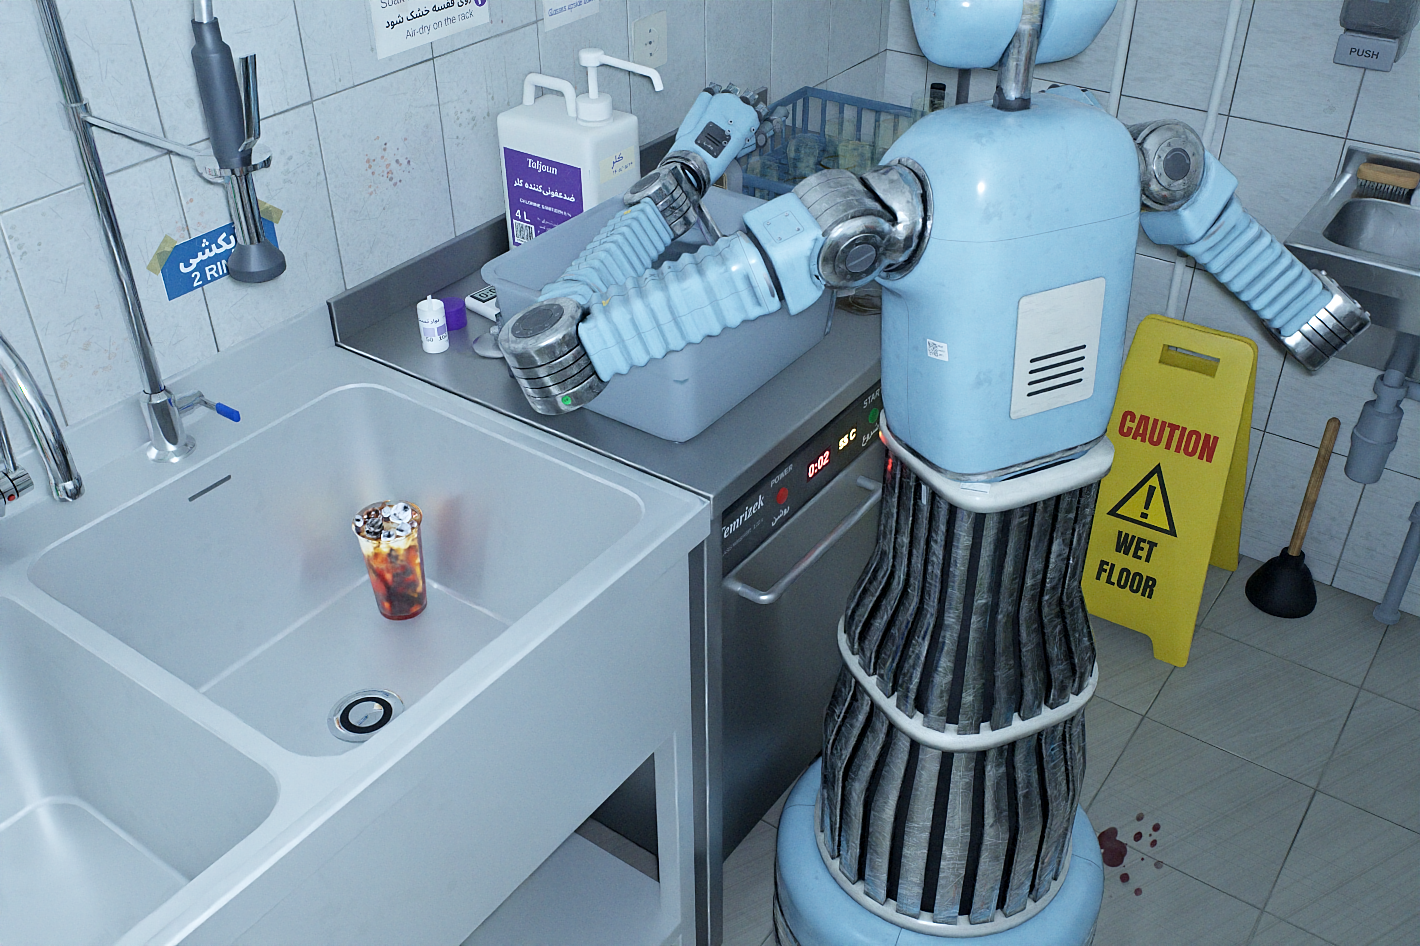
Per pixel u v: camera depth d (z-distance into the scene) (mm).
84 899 1359
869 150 2254
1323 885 2104
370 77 1652
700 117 1610
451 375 1670
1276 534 2729
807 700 2022
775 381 1651
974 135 1274
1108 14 1273
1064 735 1668
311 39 1562
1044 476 1436
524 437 1551
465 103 1801
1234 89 2365
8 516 1430
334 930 1153
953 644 1533
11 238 1343
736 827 1972
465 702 1193
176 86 1438
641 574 1375
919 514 1508
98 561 1440
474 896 1325
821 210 1285
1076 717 1656
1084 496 1482
